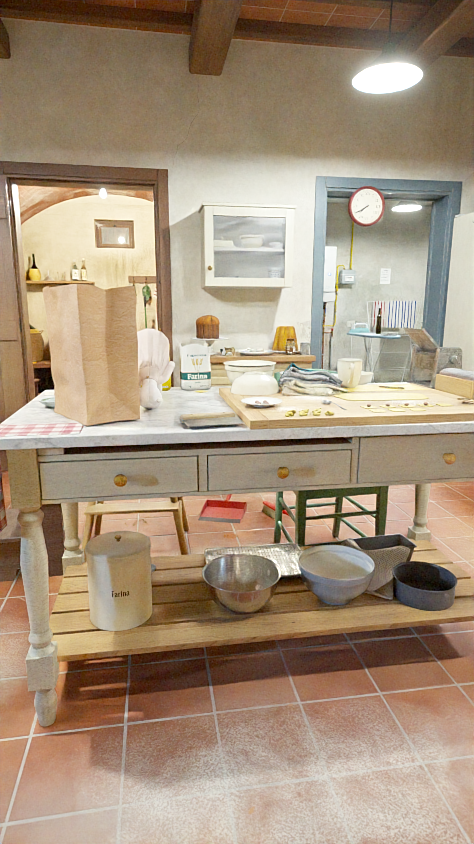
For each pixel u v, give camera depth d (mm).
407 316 7191
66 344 1388
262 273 3939
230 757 1401
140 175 3667
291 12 3286
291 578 1936
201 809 1255
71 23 3422
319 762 1387
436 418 1419
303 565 1857
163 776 1345
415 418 1409
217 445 1435
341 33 3461
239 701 1599
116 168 3634
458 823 1230
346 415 1396
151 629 1626
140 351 1665
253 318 4020
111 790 1307
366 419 1385
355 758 1397
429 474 1520
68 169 3588
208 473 1416
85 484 1363
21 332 3773
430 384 2112
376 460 1483
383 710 1566
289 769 1365
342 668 1747
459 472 1534
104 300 1357
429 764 1383
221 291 3939
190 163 3718
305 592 1840
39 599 1414
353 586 1690
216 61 3425
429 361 2073
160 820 1231
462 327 3946
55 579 2321
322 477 1467
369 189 3933
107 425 1382
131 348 1401
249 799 1283
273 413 1422
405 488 3525
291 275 3699
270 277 3757
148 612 1676
